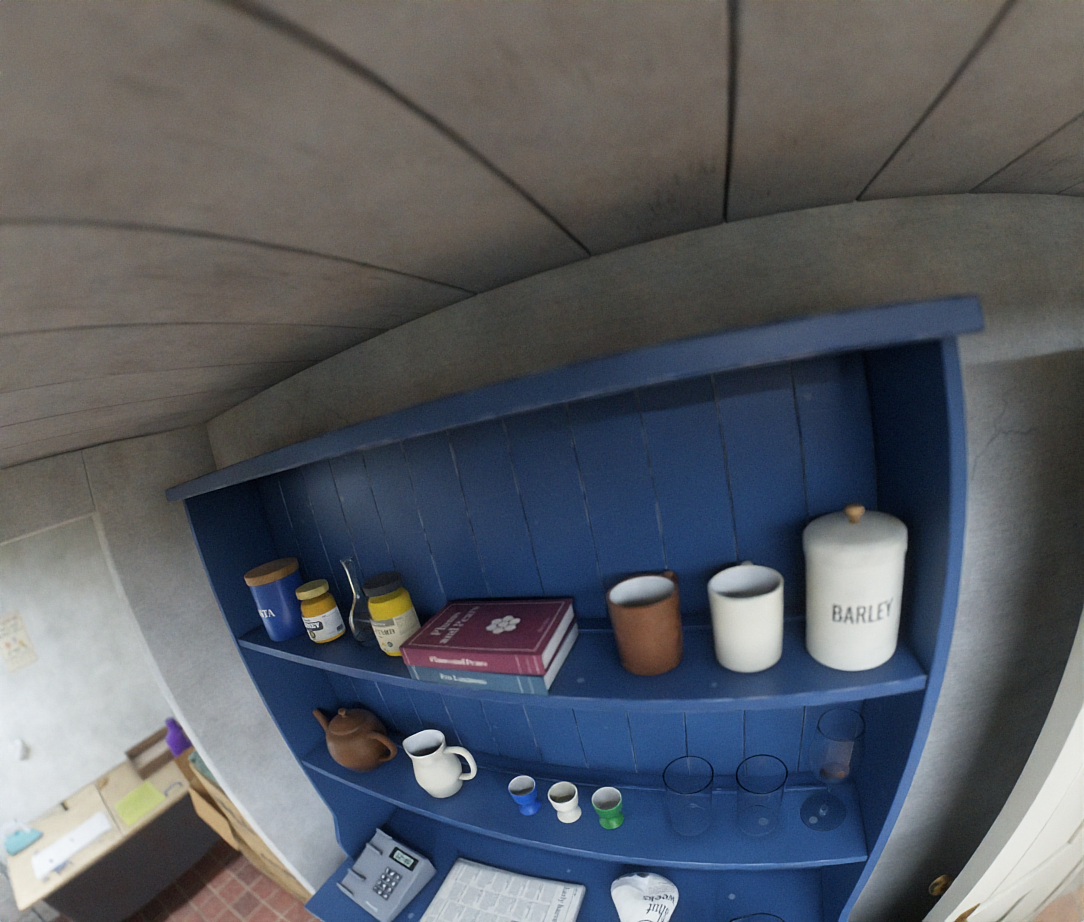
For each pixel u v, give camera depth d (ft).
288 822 2.863
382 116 0.572
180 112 0.360
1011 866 0.683
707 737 1.934
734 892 1.930
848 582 1.095
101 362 1.043
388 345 2.164
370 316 1.787
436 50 0.447
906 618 1.165
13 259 0.373
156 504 2.576
